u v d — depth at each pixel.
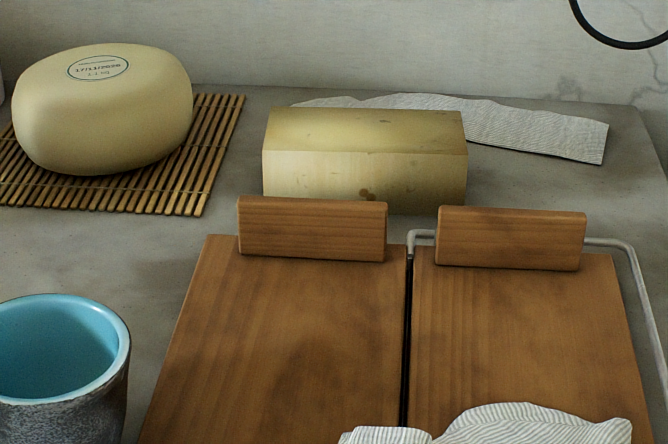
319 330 0.555
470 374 0.521
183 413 0.495
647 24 0.835
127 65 0.760
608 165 0.768
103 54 0.781
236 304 0.575
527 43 0.859
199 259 0.615
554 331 0.552
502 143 0.792
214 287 0.589
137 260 0.655
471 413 0.491
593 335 0.548
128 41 0.894
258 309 0.571
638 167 0.766
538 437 0.470
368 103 0.848
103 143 0.713
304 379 0.519
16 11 0.887
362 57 0.882
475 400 0.504
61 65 0.764
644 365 0.559
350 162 0.683
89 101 0.710
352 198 0.698
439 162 0.680
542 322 0.559
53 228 0.688
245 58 0.893
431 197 0.695
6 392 0.494
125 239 0.677
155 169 0.754
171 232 0.684
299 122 0.718
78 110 0.705
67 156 0.718
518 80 0.879
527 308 0.571
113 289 0.627
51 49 0.905
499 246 0.595
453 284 0.592
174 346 0.542
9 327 0.489
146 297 0.620
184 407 0.499
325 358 0.534
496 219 0.586
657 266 0.647
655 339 0.545
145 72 0.748
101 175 0.746
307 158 0.683
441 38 0.865
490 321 0.561
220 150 0.779
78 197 0.718
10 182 0.739
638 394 0.503
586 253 0.619
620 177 0.752
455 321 0.561
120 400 0.461
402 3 0.851
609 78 0.867
